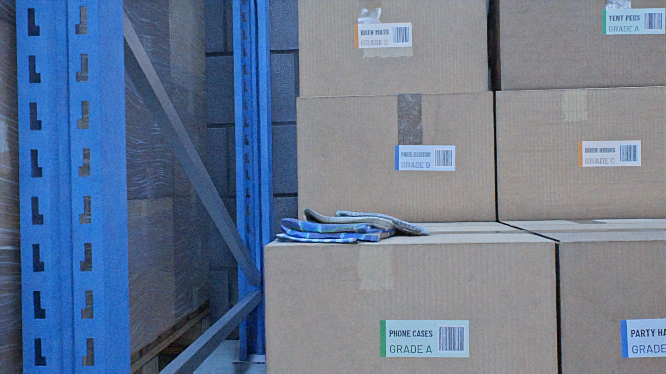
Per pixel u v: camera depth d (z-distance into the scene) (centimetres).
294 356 84.7
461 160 122.9
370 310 84.1
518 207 122.1
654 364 81.7
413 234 93.1
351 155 124.2
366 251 84.1
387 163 123.8
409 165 123.4
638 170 120.6
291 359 84.8
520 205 122.1
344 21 128.9
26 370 65.2
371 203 124.0
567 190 121.5
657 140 120.4
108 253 65.9
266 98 168.1
